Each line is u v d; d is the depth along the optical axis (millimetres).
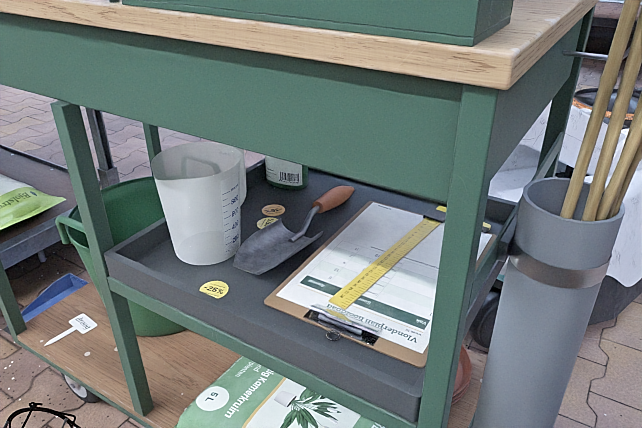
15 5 585
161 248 819
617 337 1345
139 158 2310
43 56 629
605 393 1192
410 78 391
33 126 2654
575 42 682
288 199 952
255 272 724
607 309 1300
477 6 331
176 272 766
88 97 617
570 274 486
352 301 699
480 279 487
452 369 487
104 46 562
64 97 643
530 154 1499
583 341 1334
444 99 384
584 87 3154
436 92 385
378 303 698
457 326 458
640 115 409
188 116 539
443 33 350
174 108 545
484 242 821
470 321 661
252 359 654
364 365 564
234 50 469
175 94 535
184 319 701
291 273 762
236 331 650
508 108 436
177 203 719
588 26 685
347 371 568
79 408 1165
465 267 426
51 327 1122
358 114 429
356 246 814
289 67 445
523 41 358
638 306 1447
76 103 635
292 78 449
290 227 870
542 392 566
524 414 586
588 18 681
